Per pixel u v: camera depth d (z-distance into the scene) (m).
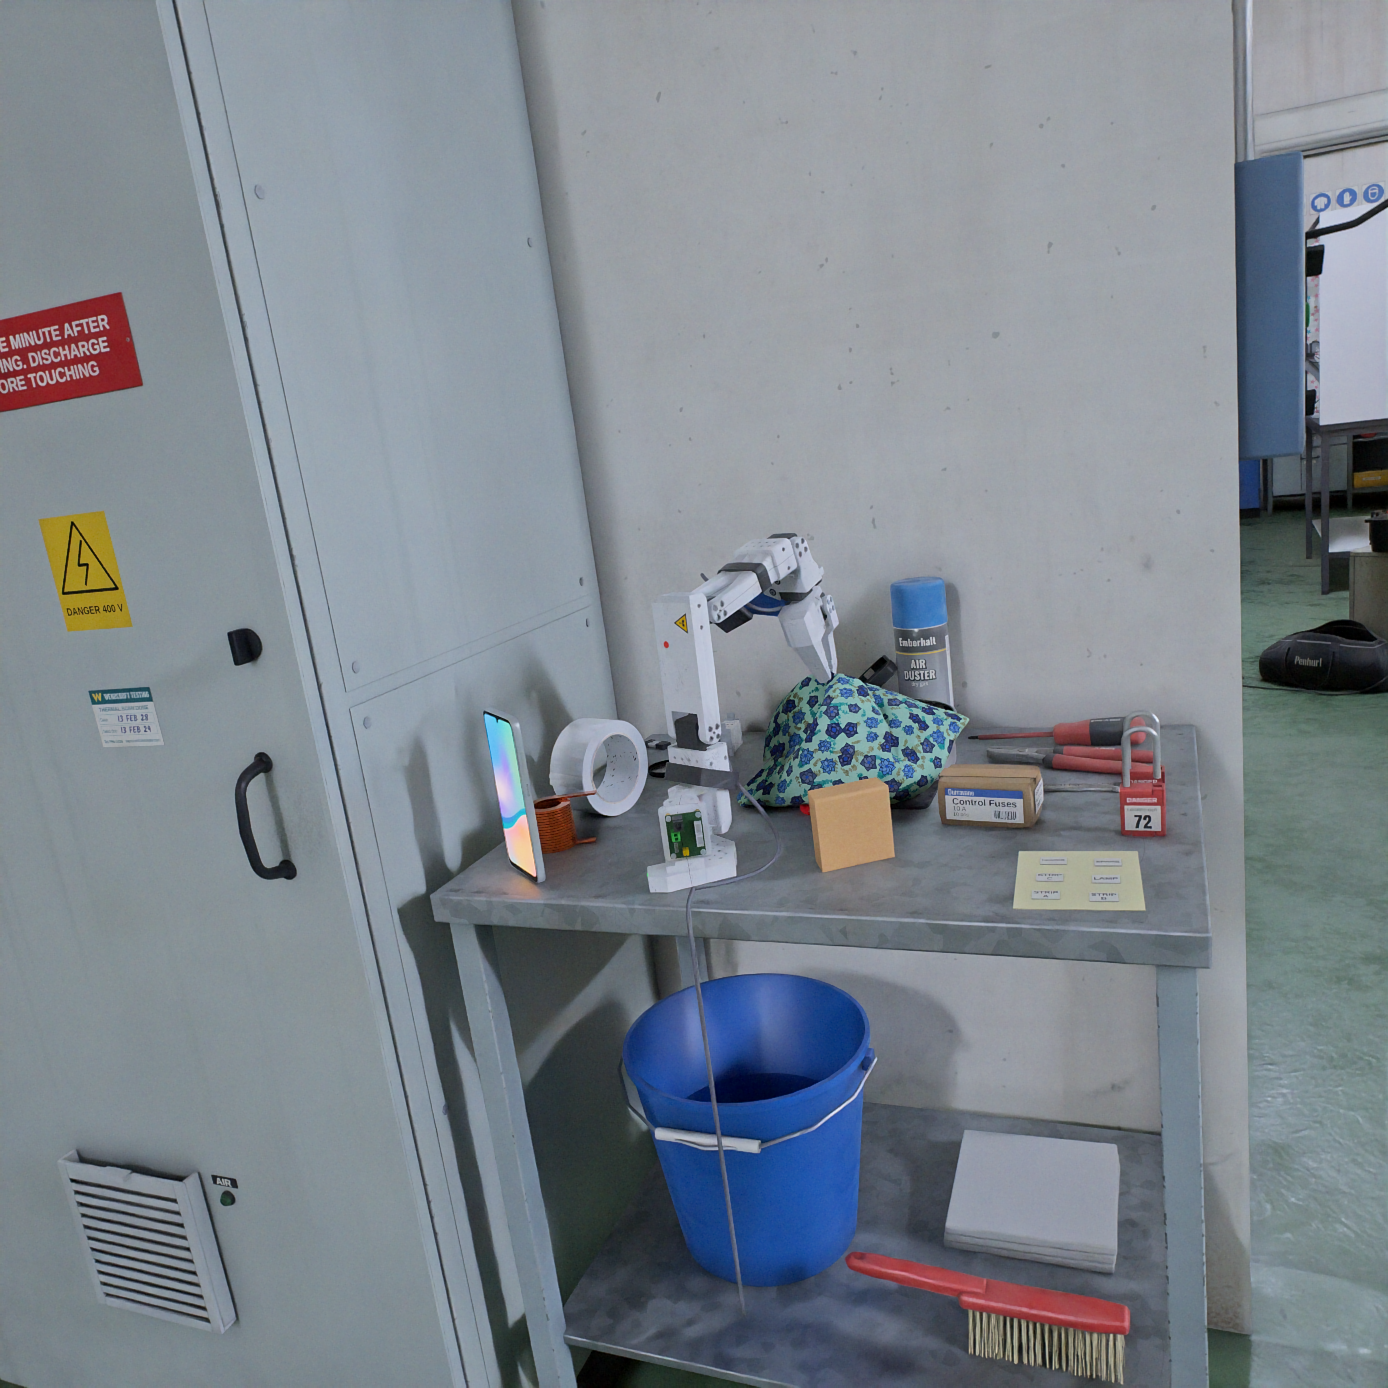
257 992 1.174
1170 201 1.201
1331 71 8.287
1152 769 1.067
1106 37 1.183
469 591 1.284
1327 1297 1.554
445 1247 1.212
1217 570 1.279
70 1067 1.329
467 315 1.295
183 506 1.037
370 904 1.115
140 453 1.040
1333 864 2.828
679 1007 1.435
